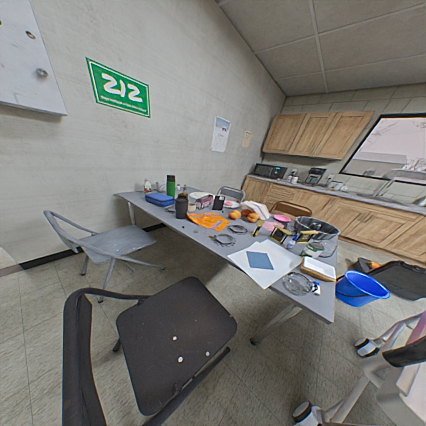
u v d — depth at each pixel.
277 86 2.116
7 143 0.754
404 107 1.760
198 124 1.505
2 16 0.528
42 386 0.604
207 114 1.520
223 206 1.223
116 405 0.584
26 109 0.742
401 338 0.976
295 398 0.663
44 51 0.621
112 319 0.862
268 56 1.550
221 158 2.060
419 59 1.325
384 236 1.873
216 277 1.257
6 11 0.529
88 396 0.263
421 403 0.315
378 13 0.998
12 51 0.573
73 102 0.839
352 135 1.889
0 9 0.520
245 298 1.105
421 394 0.328
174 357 0.474
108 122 0.994
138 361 0.455
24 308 0.856
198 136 1.583
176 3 0.929
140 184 1.394
